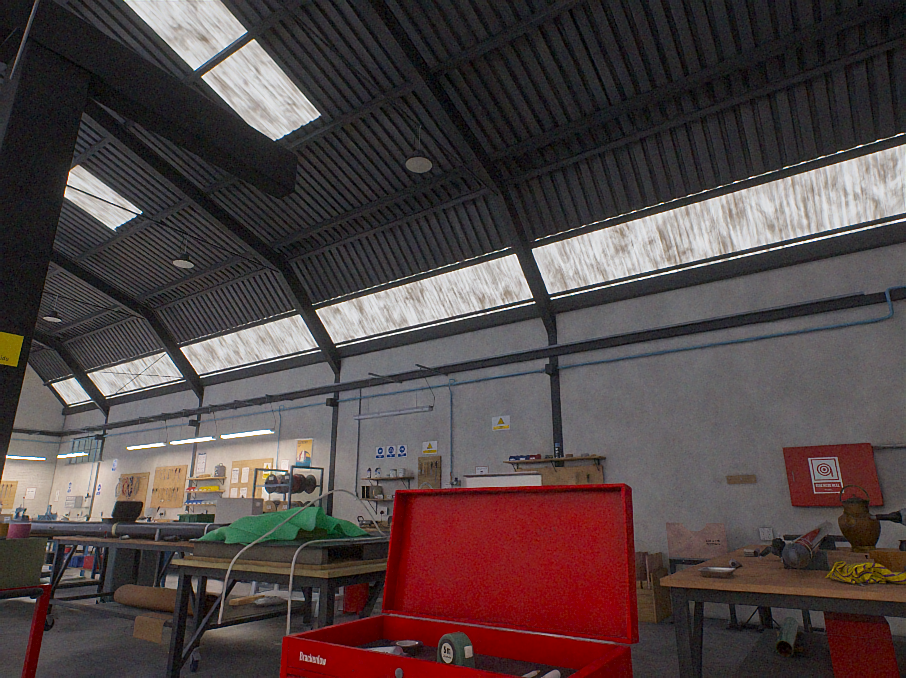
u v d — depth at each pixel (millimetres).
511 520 1270
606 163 7037
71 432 16014
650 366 7244
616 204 7263
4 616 6516
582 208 7431
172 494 12474
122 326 13331
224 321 11736
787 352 6402
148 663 4482
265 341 11500
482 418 8489
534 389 8109
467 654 1005
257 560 2780
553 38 5919
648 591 6038
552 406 7878
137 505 5781
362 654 981
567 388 7823
